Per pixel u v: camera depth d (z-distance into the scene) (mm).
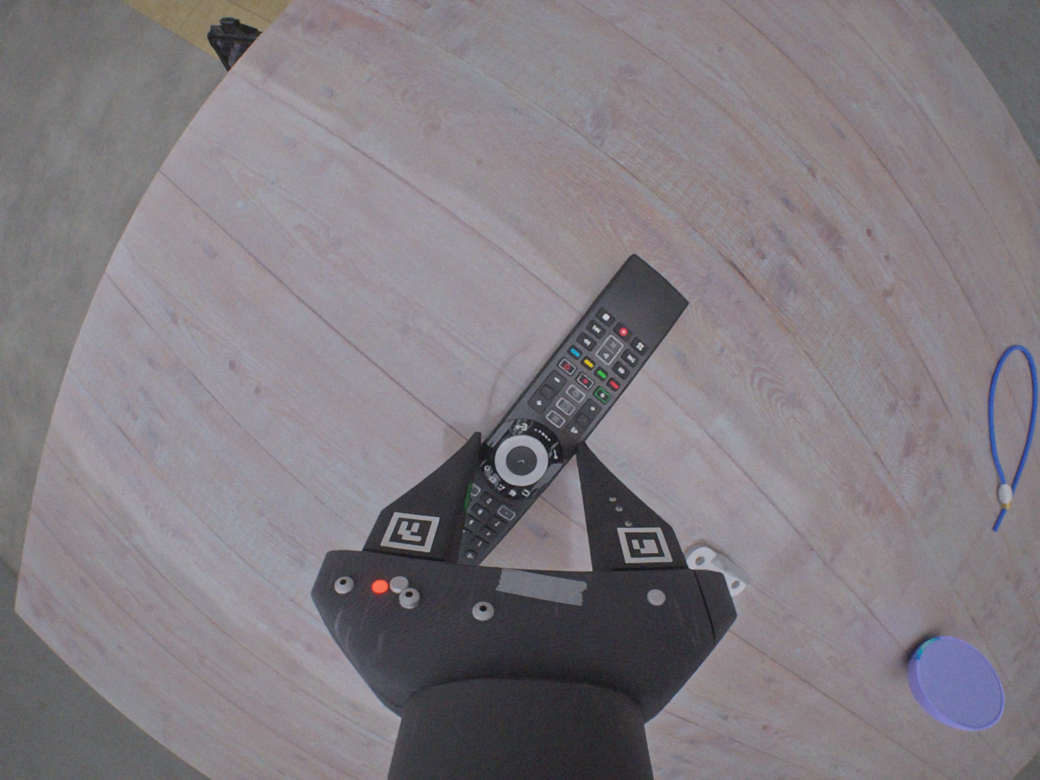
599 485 164
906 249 211
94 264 881
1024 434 238
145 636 247
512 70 193
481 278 213
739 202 207
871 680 272
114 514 229
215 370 216
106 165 832
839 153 201
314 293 211
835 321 219
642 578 104
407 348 217
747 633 252
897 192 204
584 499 173
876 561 248
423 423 223
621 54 192
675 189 206
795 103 196
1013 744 335
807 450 231
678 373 222
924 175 202
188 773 1039
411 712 65
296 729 261
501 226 209
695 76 194
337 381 219
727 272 214
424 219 207
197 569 236
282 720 260
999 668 291
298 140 196
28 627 970
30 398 937
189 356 214
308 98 192
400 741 61
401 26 186
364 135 198
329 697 254
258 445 223
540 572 106
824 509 238
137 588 239
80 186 836
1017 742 335
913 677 245
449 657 78
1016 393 231
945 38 181
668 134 201
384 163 201
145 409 218
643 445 227
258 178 199
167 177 194
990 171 200
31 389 932
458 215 207
